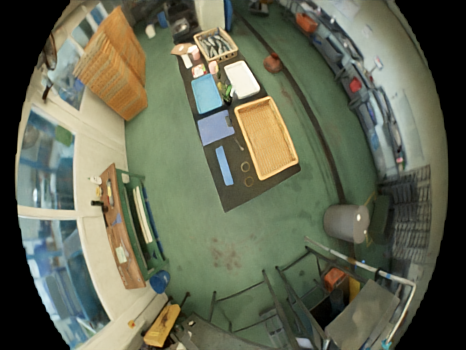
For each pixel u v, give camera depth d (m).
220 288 1.749
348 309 0.453
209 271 1.790
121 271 1.021
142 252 1.628
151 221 1.878
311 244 1.821
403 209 1.077
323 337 0.434
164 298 1.645
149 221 1.720
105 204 1.134
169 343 0.764
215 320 1.652
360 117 1.931
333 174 2.104
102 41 0.673
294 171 1.121
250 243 1.847
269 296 1.715
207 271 1.790
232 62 1.290
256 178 1.116
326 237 1.826
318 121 2.102
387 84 1.073
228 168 1.123
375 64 1.167
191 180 1.974
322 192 1.931
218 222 1.892
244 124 1.175
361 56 1.445
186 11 1.583
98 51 0.685
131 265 1.046
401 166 1.115
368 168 1.978
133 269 1.040
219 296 1.728
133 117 2.143
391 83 0.941
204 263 1.808
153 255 1.566
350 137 2.070
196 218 1.900
